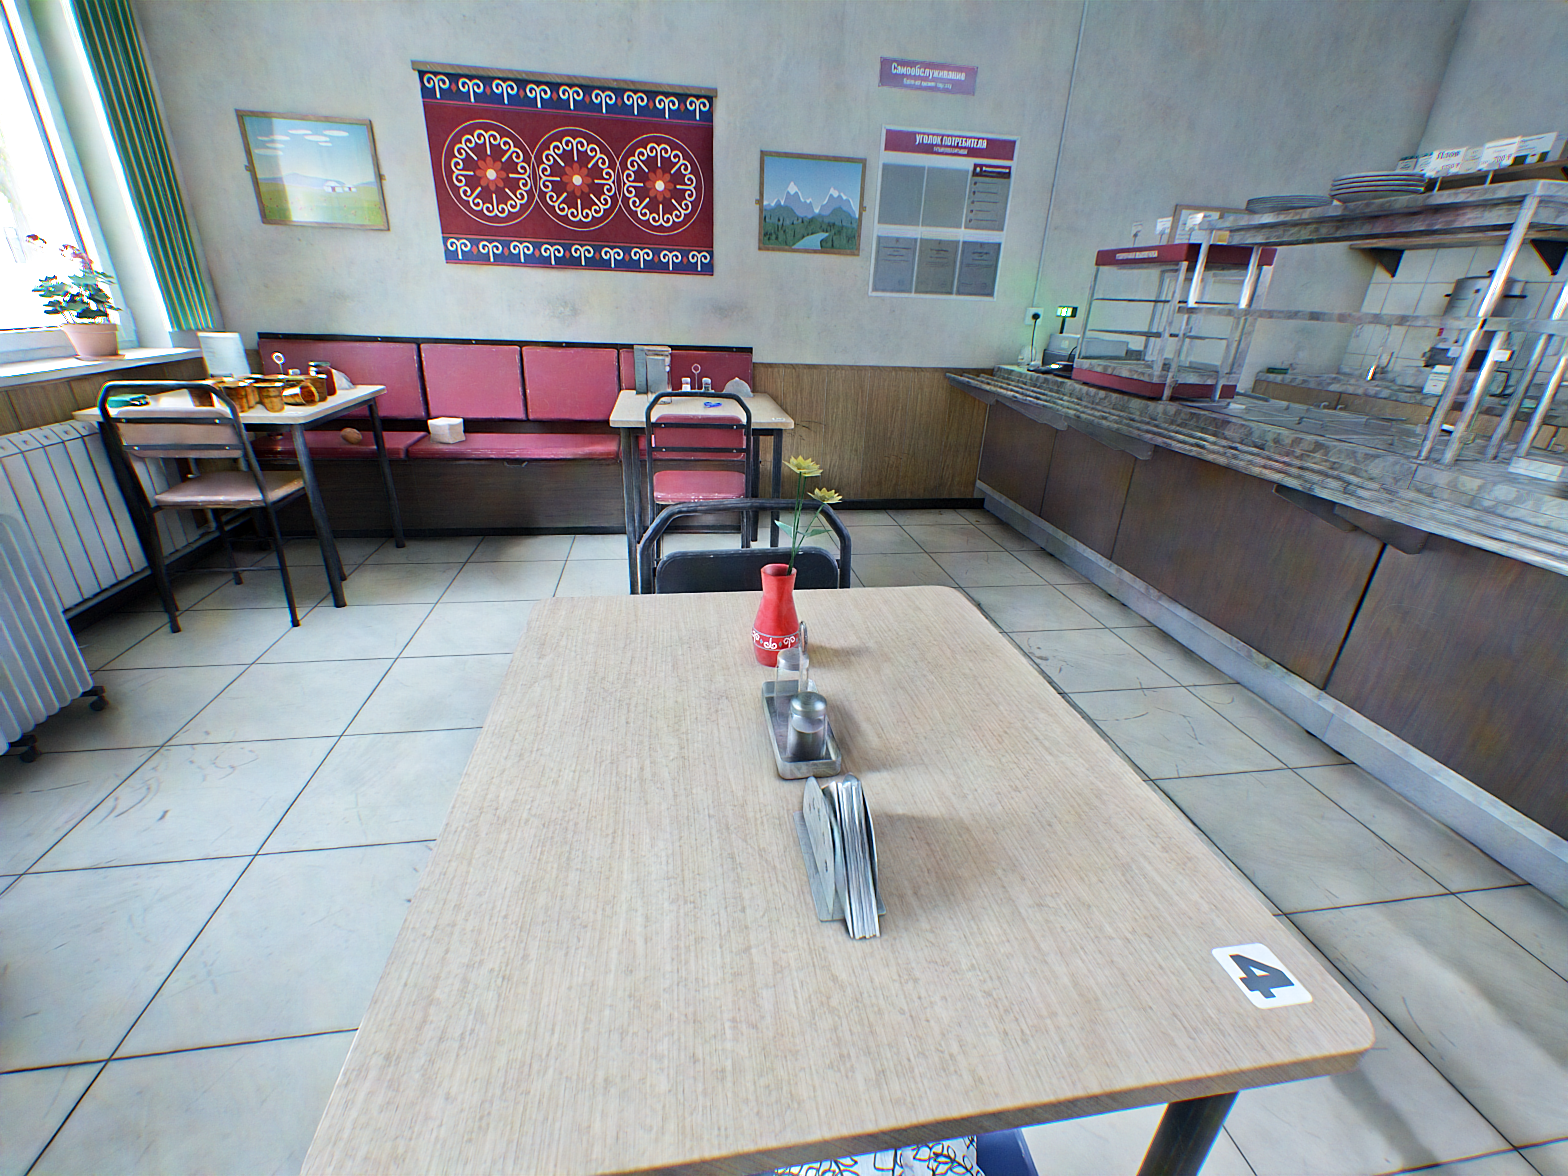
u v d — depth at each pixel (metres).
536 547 3.360
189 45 2.840
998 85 3.374
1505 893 1.569
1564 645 1.455
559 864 0.582
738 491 2.685
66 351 2.541
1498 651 1.572
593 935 0.520
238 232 3.122
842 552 1.241
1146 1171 0.619
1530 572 1.509
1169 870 0.604
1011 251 3.703
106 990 1.228
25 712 1.747
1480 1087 1.169
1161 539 2.643
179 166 2.988
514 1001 0.470
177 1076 1.103
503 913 0.535
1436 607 1.697
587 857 0.591
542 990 0.478
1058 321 3.900
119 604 2.585
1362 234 1.964
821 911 0.546
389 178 3.131
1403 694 1.780
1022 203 3.613
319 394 2.577
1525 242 3.307
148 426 2.186
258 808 1.658
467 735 1.956
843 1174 0.598
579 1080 0.425
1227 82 3.536
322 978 1.266
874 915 0.532
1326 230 2.050
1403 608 1.774
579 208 3.293
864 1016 0.470
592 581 3.004
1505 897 1.558
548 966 0.495
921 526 3.917
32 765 1.767
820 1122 0.409
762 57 3.173
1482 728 1.608
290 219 3.128
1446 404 1.693
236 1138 1.027
